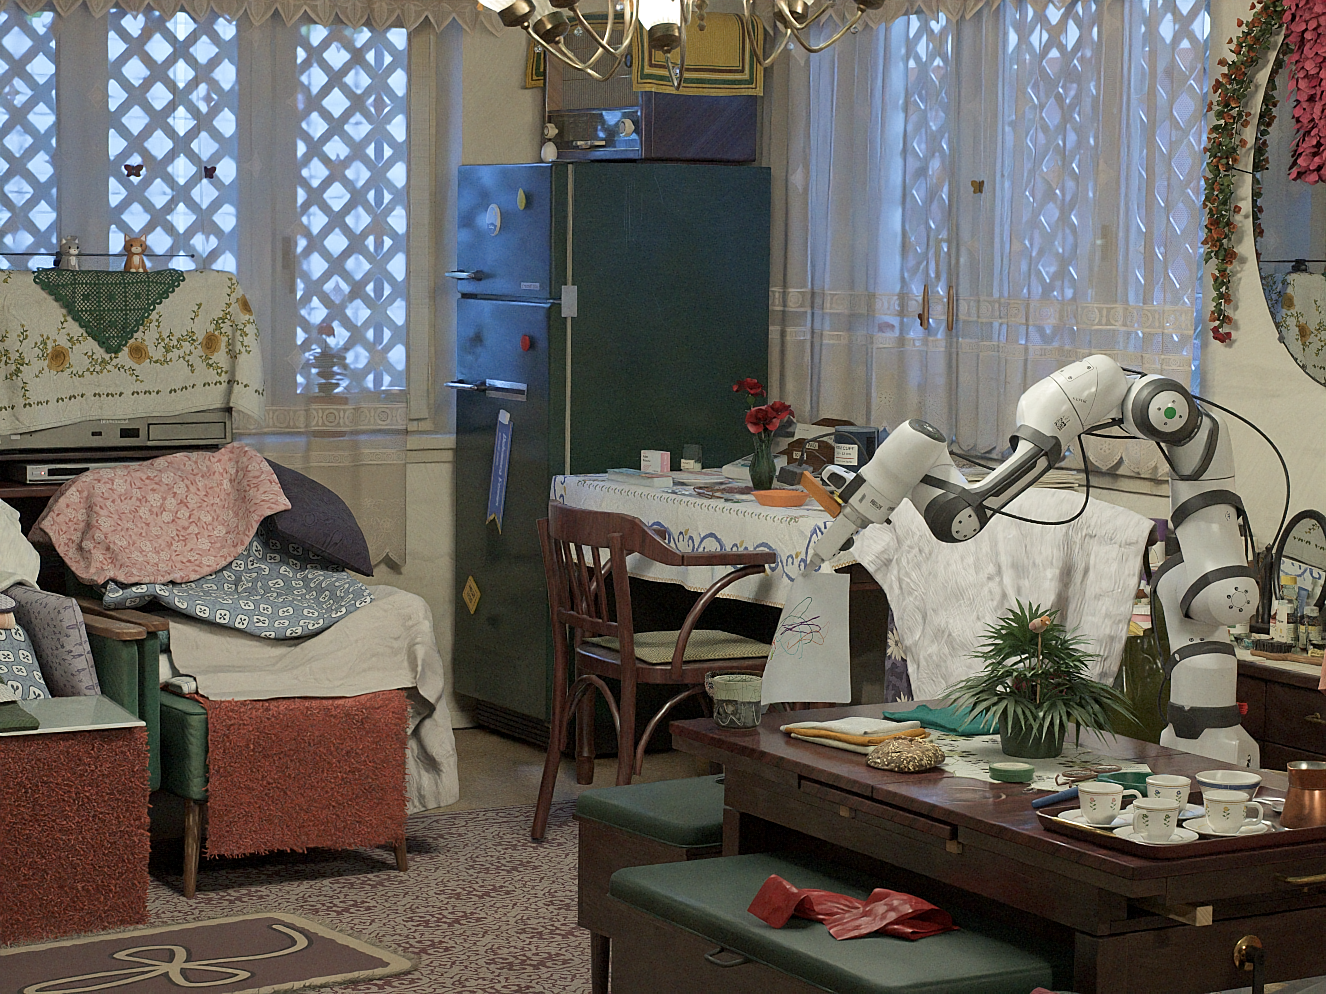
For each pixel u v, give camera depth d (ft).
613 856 16.695
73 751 18.866
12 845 18.627
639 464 25.309
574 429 24.969
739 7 27.173
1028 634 14.849
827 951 13.264
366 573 22.172
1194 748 16.252
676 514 22.406
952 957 13.135
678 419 25.462
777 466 24.012
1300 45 20.197
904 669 19.245
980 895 14.159
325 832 20.377
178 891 20.219
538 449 25.043
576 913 19.721
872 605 25.561
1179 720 16.286
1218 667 16.215
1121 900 12.883
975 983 12.904
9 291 22.465
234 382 23.276
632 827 16.448
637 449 25.287
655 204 25.171
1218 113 21.050
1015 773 14.209
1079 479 22.862
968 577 18.388
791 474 15.894
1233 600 15.935
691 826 16.085
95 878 19.050
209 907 19.762
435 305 27.140
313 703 20.278
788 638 16.057
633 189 25.053
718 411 25.654
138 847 19.194
